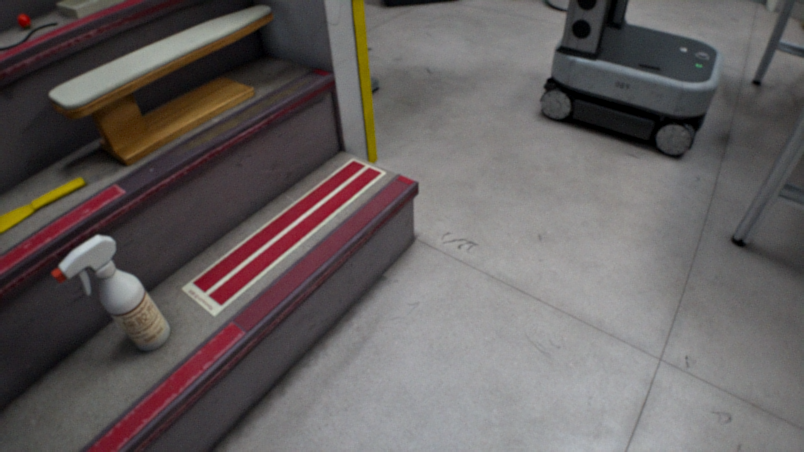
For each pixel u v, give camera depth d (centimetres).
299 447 86.2
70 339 77.3
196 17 97.9
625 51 151.2
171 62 81.7
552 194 137.6
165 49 83.7
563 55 152.5
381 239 109.1
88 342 79.6
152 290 88.3
